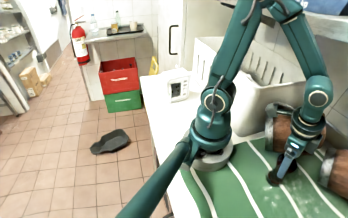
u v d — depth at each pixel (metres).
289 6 0.199
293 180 0.420
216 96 0.344
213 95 0.333
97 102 2.142
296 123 0.273
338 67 0.479
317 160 0.468
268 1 0.211
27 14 2.119
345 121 0.480
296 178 0.424
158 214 1.135
